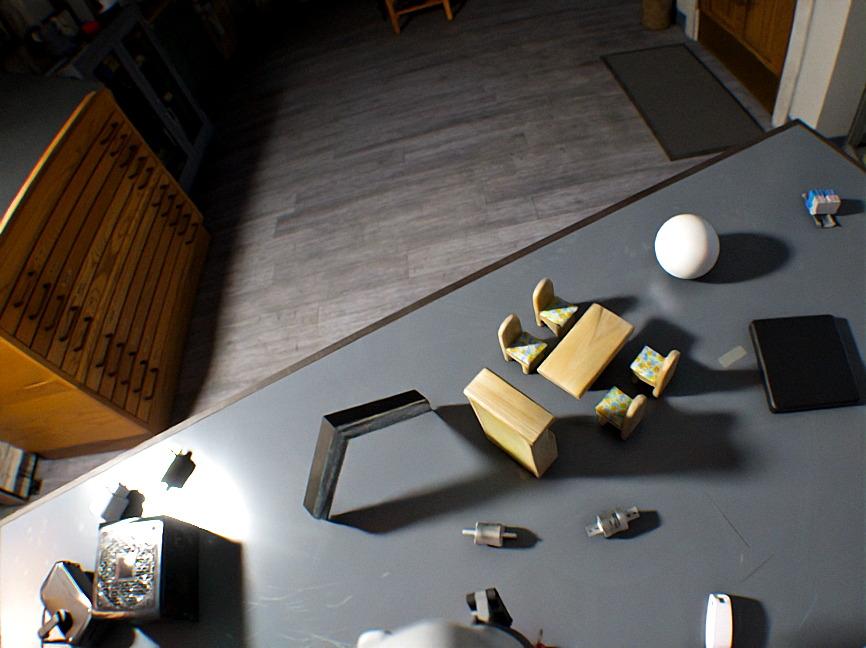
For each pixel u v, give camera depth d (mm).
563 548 575
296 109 3087
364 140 2668
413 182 2360
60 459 1898
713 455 594
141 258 1857
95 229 1602
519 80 2698
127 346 1684
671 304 730
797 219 764
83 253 1525
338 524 650
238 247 2395
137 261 1828
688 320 709
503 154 2339
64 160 1462
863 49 1474
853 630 429
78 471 1838
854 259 695
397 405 630
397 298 1977
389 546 620
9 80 1498
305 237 2311
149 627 602
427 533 620
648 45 2688
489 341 764
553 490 619
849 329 635
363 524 644
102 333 1563
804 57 1705
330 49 3556
